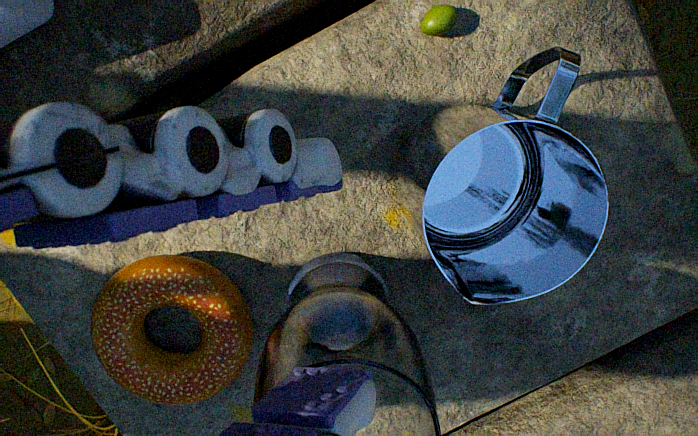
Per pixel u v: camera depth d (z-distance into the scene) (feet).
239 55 1.393
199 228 1.246
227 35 1.153
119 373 1.210
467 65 1.178
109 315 1.177
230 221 1.244
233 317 1.186
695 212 1.275
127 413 1.356
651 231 1.283
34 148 0.227
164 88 1.267
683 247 1.296
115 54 1.149
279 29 1.381
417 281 1.295
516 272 1.027
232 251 1.262
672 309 1.333
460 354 1.344
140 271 1.169
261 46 1.389
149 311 1.216
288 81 1.173
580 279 1.306
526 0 1.149
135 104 1.248
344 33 1.157
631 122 1.219
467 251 1.186
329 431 0.428
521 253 1.091
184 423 1.367
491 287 0.981
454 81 1.185
